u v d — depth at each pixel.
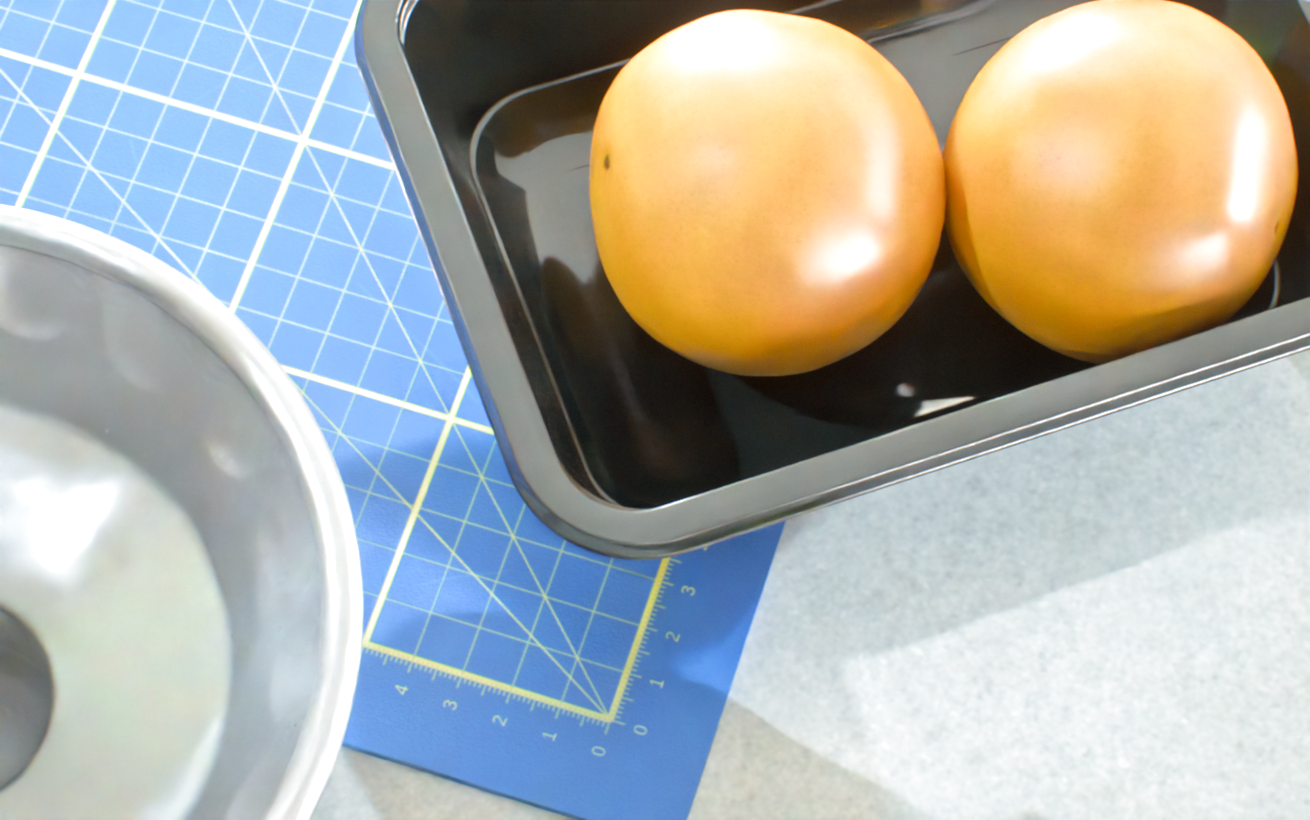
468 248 0.609
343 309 0.662
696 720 0.627
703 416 0.651
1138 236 0.604
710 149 0.600
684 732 0.626
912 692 0.633
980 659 0.636
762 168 0.597
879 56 0.624
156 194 0.673
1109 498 0.650
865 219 0.603
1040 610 0.640
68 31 0.688
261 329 0.660
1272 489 0.652
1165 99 0.605
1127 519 0.649
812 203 0.598
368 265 0.667
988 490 0.651
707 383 0.654
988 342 0.661
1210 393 0.660
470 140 0.664
